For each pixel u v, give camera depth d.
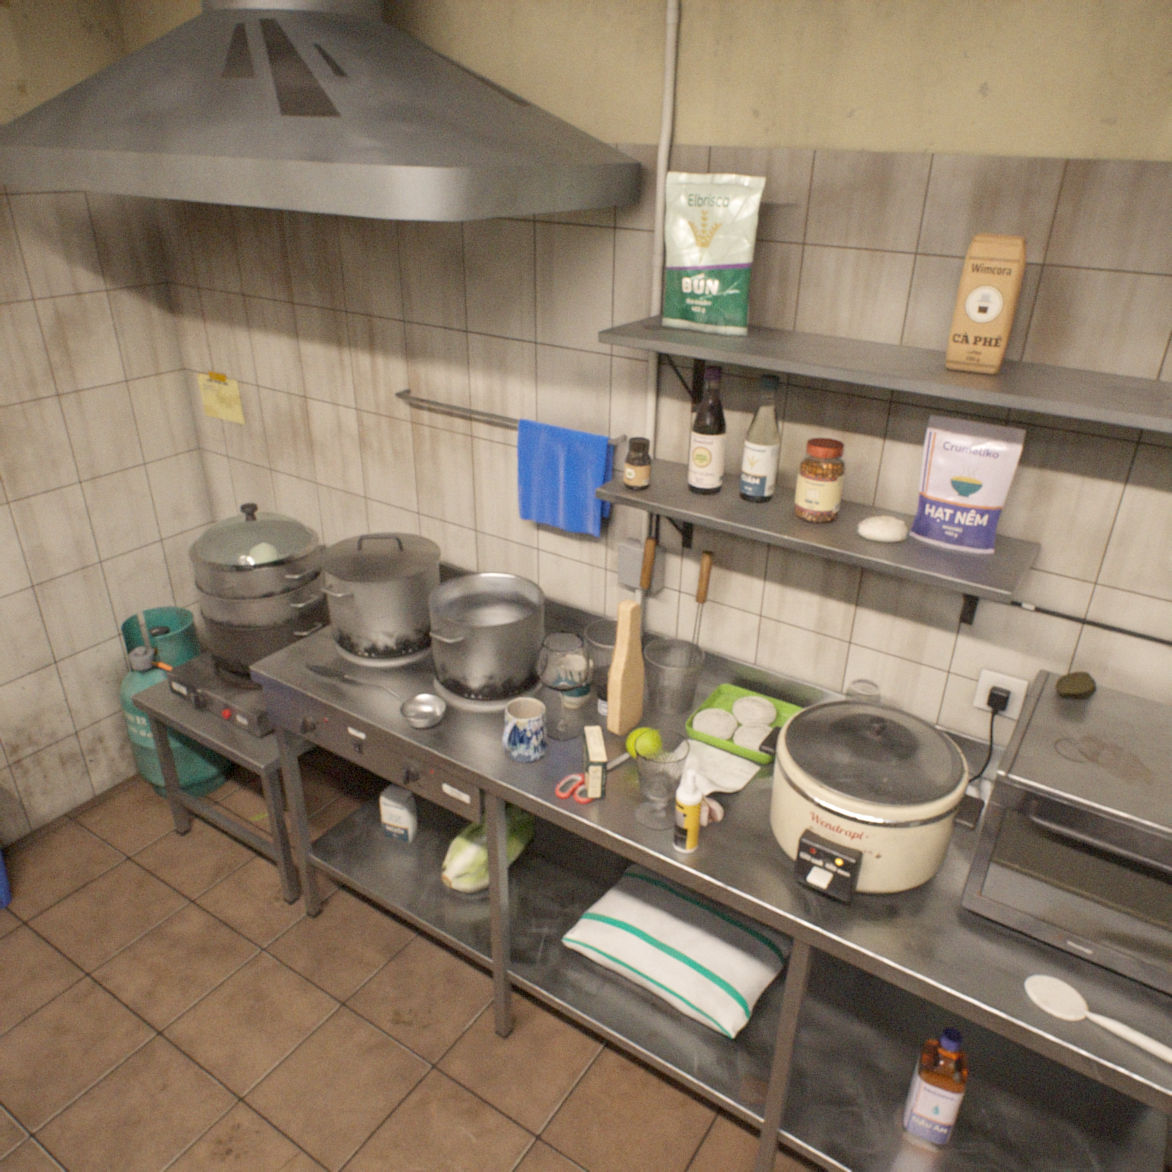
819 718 1.585
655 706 1.992
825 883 1.433
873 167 1.511
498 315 2.051
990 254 1.338
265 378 2.585
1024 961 1.408
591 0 1.675
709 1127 1.995
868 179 1.522
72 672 2.740
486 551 2.359
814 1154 1.731
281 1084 2.062
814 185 1.573
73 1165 1.895
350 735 2.018
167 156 1.552
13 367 2.376
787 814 1.522
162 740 2.611
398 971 2.342
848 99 1.502
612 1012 1.989
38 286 2.373
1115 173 1.335
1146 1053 1.271
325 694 2.024
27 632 2.594
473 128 1.460
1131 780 1.351
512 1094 2.051
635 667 1.857
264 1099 2.029
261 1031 2.181
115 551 2.751
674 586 2.067
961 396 1.343
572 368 1.995
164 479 2.822
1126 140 1.322
